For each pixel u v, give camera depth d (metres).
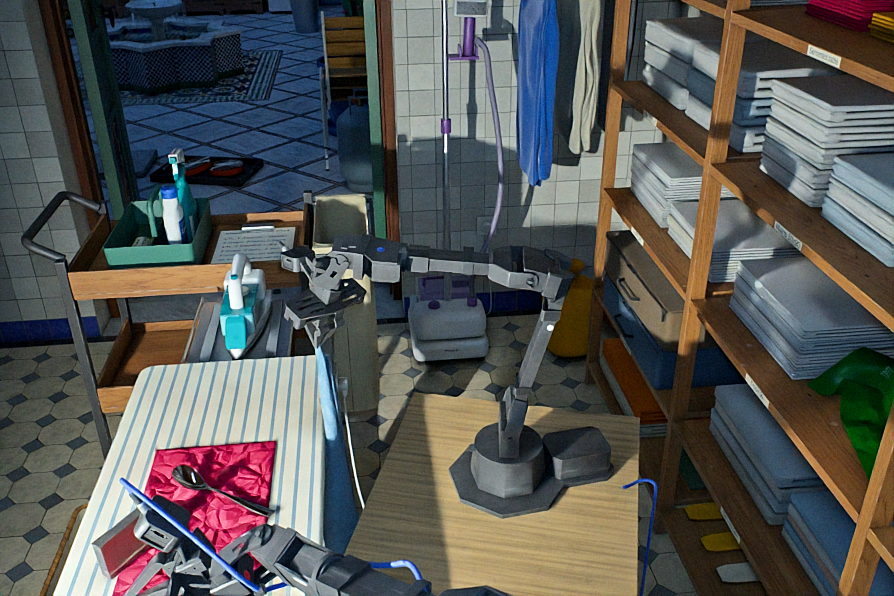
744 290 1.998
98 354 3.446
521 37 3.028
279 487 1.392
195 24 7.985
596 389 3.179
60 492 2.700
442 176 3.400
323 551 0.864
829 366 1.786
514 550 1.384
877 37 1.523
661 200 2.516
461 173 3.403
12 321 3.496
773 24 1.656
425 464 1.581
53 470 2.797
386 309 3.756
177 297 3.883
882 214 1.466
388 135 3.462
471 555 1.375
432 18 3.105
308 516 1.330
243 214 2.426
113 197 3.630
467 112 3.286
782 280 1.931
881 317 1.333
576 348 3.292
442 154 3.041
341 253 1.314
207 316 1.957
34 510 2.627
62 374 3.316
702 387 2.443
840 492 1.484
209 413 1.579
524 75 3.042
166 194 2.074
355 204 2.412
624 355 2.982
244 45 8.999
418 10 3.086
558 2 3.038
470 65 3.201
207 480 1.407
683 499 2.490
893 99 1.647
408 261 1.318
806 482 1.892
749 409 2.104
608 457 1.530
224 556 0.905
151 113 6.666
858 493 1.478
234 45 7.678
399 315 3.706
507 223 3.530
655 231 2.502
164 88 7.243
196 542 0.881
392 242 1.335
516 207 3.499
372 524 1.442
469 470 1.551
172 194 2.079
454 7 2.786
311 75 7.744
